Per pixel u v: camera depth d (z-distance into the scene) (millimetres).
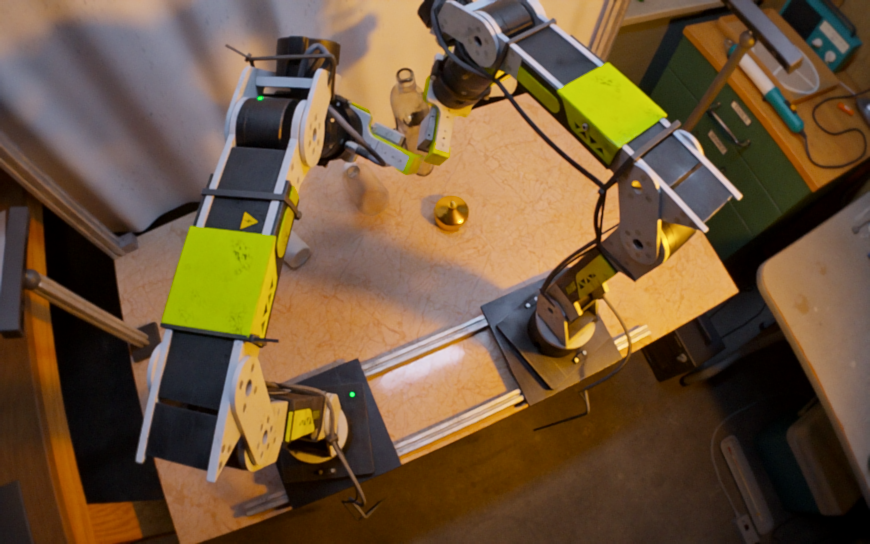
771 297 816
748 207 1130
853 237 876
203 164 802
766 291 823
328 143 434
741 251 1330
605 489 1362
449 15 449
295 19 637
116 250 829
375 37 737
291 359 792
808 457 1153
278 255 341
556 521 1326
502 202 915
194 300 310
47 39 474
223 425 283
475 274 858
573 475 1378
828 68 1014
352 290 841
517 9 421
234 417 296
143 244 865
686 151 373
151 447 276
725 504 1336
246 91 379
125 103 620
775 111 970
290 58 379
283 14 613
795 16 1063
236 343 302
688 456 1398
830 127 967
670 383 1489
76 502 573
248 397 310
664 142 376
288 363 789
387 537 1301
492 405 753
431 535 1307
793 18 1069
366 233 883
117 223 838
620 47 1193
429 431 735
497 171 942
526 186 930
